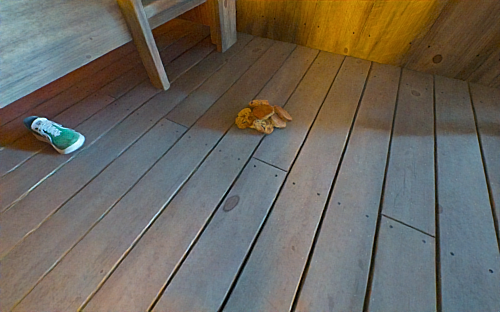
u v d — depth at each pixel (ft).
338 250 1.334
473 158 1.755
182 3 2.156
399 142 1.884
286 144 1.898
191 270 1.281
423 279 1.226
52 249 1.376
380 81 2.476
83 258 1.337
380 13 2.378
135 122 2.125
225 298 1.220
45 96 2.440
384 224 1.430
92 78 2.655
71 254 1.354
